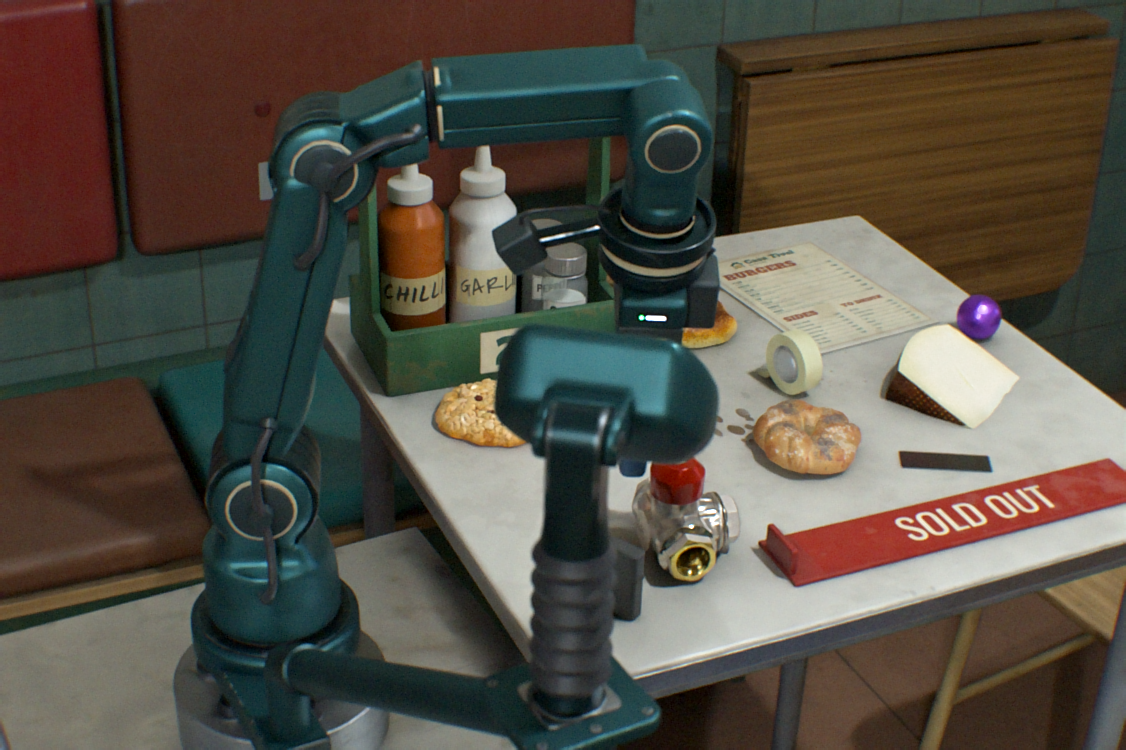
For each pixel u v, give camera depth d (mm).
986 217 2576
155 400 2110
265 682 1023
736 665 1189
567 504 656
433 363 1475
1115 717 1481
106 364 2185
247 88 2037
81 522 1782
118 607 1292
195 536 1790
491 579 1246
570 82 958
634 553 1181
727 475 1378
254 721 1050
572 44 2196
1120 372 3025
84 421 1966
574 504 656
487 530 1301
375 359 1495
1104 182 2791
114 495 1830
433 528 1941
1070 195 2632
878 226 2493
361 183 963
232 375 1017
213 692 1138
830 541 1289
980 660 2350
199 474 1912
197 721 1112
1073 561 1291
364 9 2054
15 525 1772
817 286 1684
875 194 2463
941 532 1303
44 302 2109
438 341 1467
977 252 2601
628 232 1035
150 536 1772
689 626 1200
